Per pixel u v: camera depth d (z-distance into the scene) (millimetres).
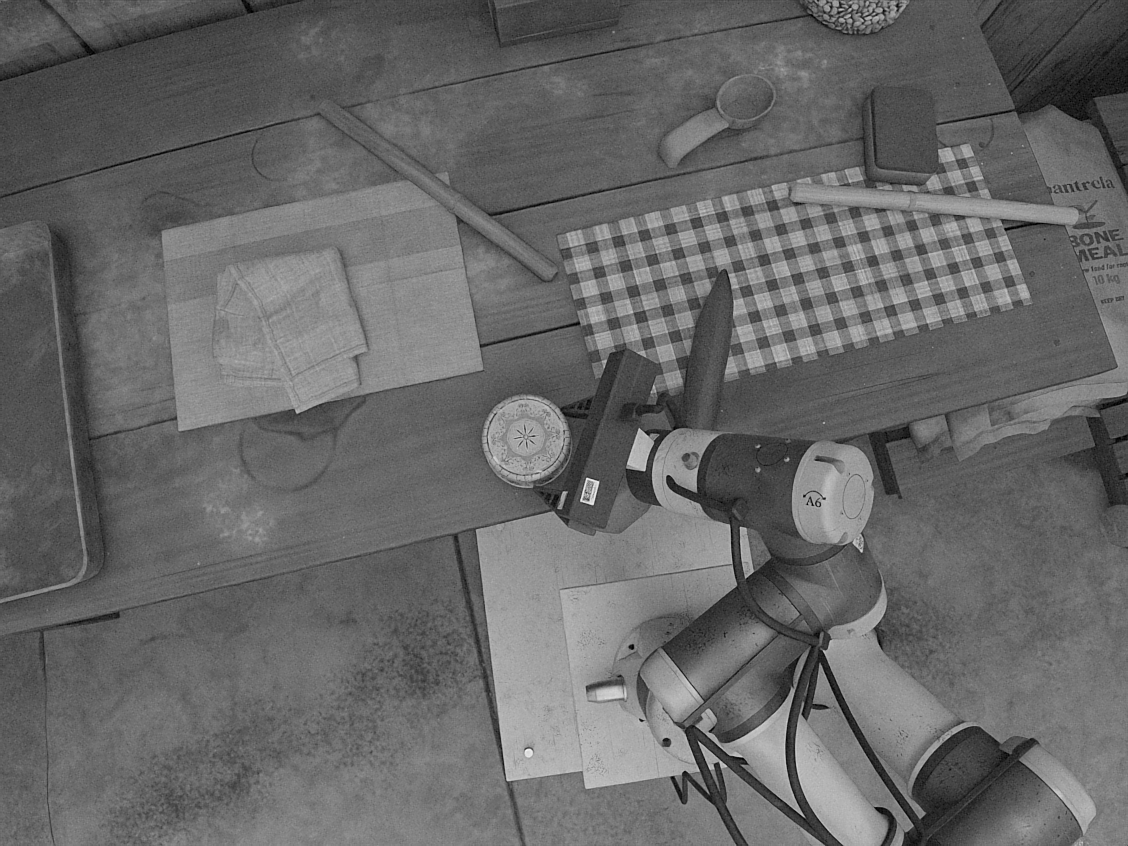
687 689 470
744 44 768
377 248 719
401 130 749
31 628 656
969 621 1447
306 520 675
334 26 773
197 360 698
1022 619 1447
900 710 538
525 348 705
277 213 726
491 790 1390
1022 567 1466
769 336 705
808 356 701
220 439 689
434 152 743
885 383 699
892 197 710
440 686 1426
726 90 735
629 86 758
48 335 705
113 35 772
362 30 772
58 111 756
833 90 758
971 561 1469
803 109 754
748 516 467
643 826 1377
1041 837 438
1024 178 741
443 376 695
